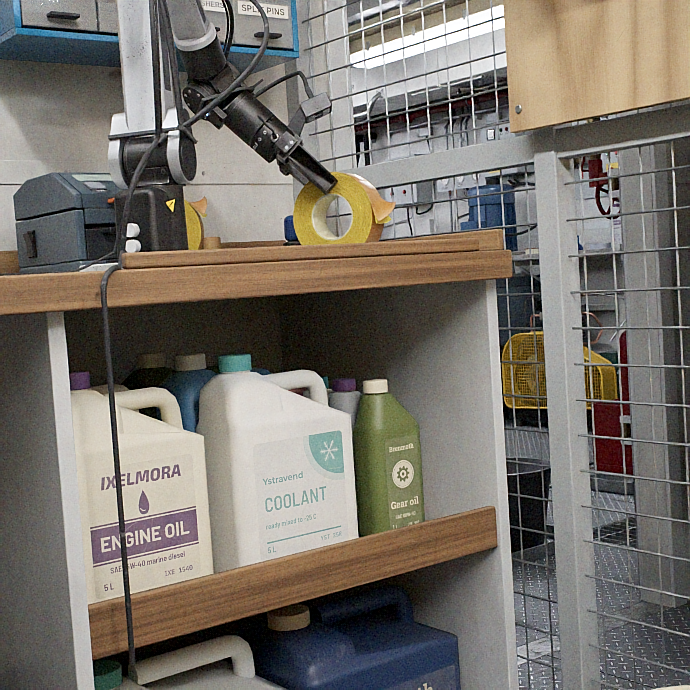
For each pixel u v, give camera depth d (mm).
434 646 1599
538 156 1537
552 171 1520
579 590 1555
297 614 1561
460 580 1664
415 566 1496
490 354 1570
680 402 2723
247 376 1412
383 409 1526
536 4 1473
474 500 1623
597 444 2938
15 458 1282
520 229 6447
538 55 1478
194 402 1480
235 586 1323
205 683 1483
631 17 1354
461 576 1661
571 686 1578
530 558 3207
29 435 1241
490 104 6547
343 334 1839
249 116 1548
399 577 1779
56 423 1179
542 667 2362
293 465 1426
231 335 1939
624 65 1369
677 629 2546
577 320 1546
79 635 1197
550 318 1547
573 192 1538
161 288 1214
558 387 1547
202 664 1474
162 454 1327
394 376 1744
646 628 2567
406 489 1543
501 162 1601
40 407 1208
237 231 1944
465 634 1666
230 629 1944
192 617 1288
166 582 1331
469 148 1650
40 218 1503
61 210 1450
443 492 1676
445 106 6717
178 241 1334
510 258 1544
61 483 1183
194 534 1354
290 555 1380
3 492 1324
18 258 1578
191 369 1507
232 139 1935
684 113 1351
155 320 1848
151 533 1318
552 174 1520
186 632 1283
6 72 1690
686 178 2723
